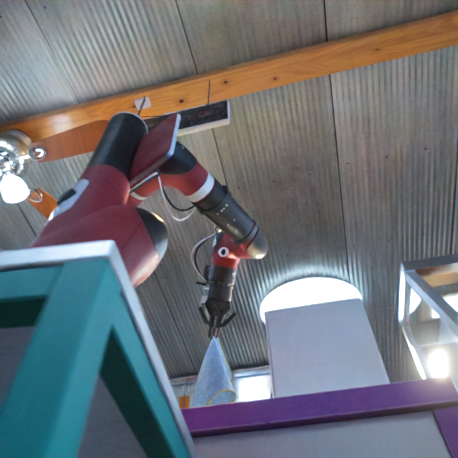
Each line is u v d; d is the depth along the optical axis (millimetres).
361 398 671
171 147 672
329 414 664
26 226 2784
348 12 1985
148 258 579
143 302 3134
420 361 1005
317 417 666
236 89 2166
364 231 2723
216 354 1215
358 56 2057
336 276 2941
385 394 666
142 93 2183
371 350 957
